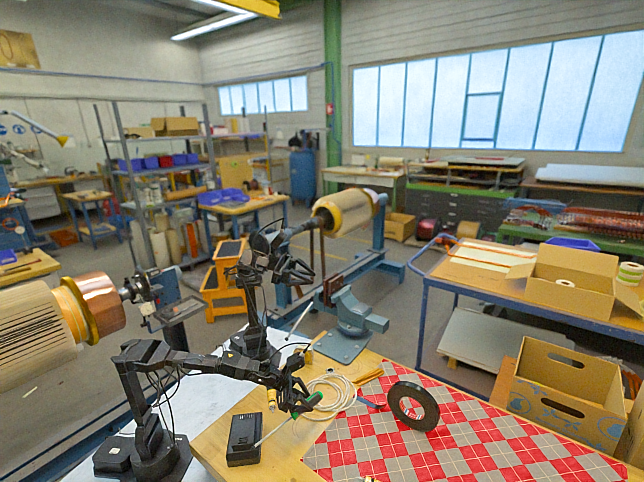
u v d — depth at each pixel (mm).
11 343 1204
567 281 1611
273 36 6895
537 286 1524
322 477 871
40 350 1261
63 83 6443
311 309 2811
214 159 4064
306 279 939
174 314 1750
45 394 2267
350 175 5767
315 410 1075
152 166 3714
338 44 5958
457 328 2254
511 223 2632
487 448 935
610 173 3950
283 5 6419
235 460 895
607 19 3883
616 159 4198
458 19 4795
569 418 1020
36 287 1346
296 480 866
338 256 4447
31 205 5875
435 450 933
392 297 3381
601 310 1384
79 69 6602
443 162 5179
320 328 2907
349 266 3343
